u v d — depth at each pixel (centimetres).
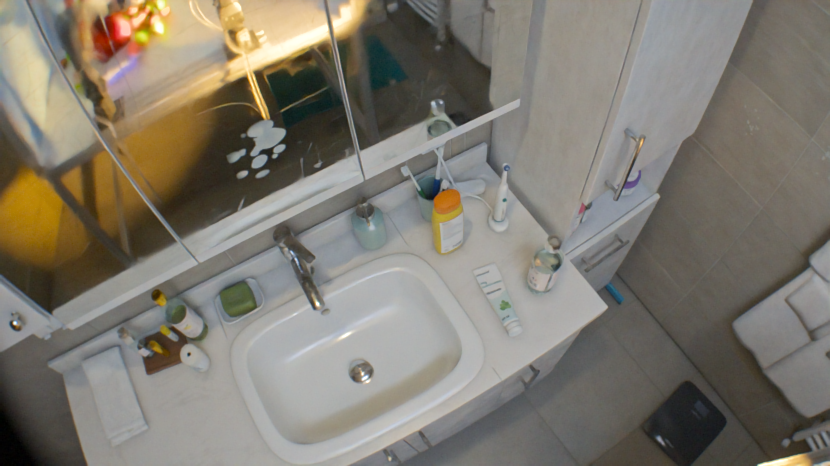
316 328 111.3
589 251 132.1
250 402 89.0
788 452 132.3
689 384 169.1
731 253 136.7
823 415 112.1
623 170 101.7
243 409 88.7
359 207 108.3
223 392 90.6
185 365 93.3
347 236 117.8
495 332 103.5
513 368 98.3
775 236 117.3
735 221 130.6
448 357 110.3
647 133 95.3
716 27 80.9
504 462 155.0
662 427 158.6
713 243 143.0
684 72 85.7
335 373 108.8
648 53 71.9
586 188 99.2
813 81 89.1
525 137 112.4
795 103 96.5
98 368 85.6
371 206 108.5
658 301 184.2
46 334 73.6
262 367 101.4
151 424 82.2
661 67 78.1
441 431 126.6
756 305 127.4
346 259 113.9
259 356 101.1
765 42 97.5
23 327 54.1
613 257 157.7
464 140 123.1
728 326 149.2
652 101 85.6
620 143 90.1
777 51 95.4
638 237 180.2
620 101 78.3
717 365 162.0
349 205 114.3
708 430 155.4
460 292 109.5
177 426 83.3
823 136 91.9
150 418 83.1
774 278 122.2
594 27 75.5
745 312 133.5
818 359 105.5
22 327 51.0
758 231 123.0
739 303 140.4
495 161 132.7
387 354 112.7
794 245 111.4
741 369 149.1
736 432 155.0
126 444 77.1
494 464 154.5
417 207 123.5
